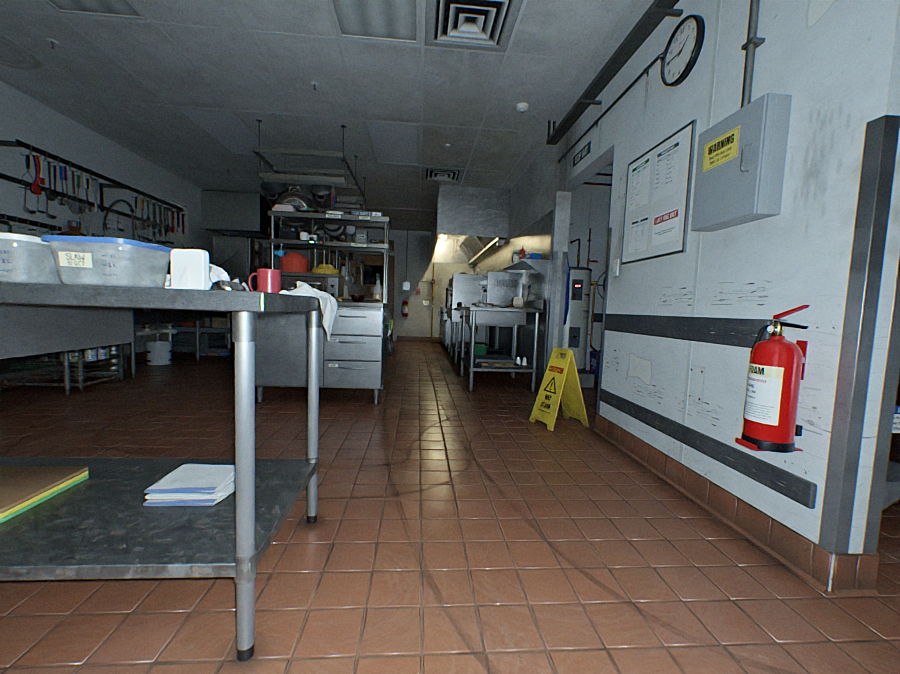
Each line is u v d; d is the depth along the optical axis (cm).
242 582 94.7
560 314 415.6
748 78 163.7
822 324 135.1
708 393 186.7
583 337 468.9
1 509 107.6
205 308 84.6
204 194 679.4
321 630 107.4
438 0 244.0
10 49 306.8
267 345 336.8
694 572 137.5
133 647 100.1
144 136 464.1
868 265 121.9
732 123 163.3
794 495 140.9
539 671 97.6
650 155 237.8
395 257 986.1
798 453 142.2
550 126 389.6
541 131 414.0
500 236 619.4
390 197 688.1
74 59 316.9
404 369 555.6
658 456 221.6
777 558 146.8
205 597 117.7
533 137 428.8
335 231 431.6
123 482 133.8
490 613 115.6
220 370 495.4
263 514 116.9
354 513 168.2
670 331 212.7
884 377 125.4
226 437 255.1
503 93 343.7
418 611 115.4
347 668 96.6
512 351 526.2
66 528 106.4
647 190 240.0
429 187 621.7
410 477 205.5
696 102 201.0
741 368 168.2
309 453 156.1
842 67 131.2
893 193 120.8
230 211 684.7
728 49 180.8
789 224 148.3
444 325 818.5
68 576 91.9
